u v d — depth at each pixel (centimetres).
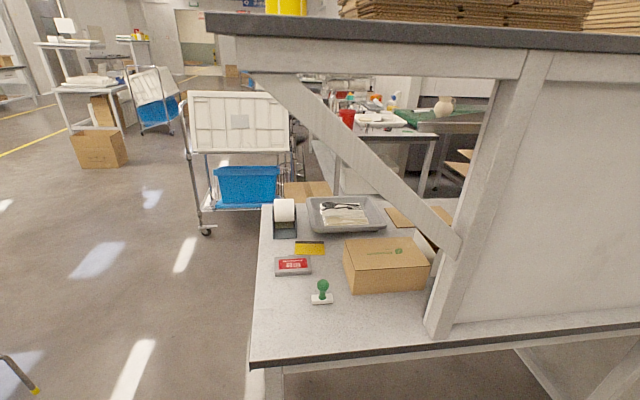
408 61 38.1
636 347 89.4
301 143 296.2
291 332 68.7
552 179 55.4
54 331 149.4
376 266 77.0
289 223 107.6
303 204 123.9
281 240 100.6
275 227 104.9
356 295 79.7
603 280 72.6
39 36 729.8
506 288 68.9
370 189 258.3
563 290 72.3
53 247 208.1
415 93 272.7
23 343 143.0
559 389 116.8
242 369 136.0
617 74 43.0
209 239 223.8
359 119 242.3
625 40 40.0
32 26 697.6
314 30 34.4
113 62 920.2
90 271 188.4
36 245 209.3
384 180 46.8
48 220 237.8
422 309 76.3
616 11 57.2
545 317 75.6
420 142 220.5
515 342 73.5
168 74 463.8
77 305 164.4
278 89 38.2
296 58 36.2
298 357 63.4
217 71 1454.1
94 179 308.9
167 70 468.9
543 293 71.8
